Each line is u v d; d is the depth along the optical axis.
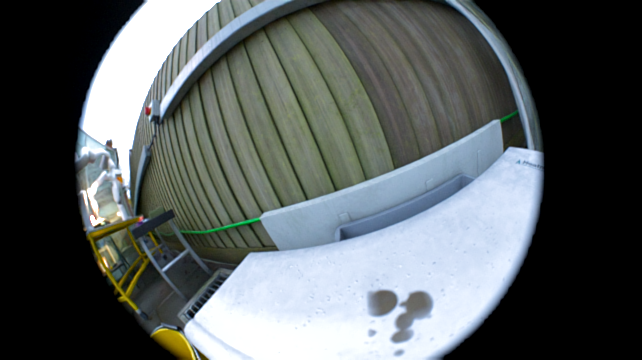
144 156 0.627
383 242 0.191
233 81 0.427
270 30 0.354
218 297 0.145
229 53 0.401
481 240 0.063
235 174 0.498
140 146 0.767
